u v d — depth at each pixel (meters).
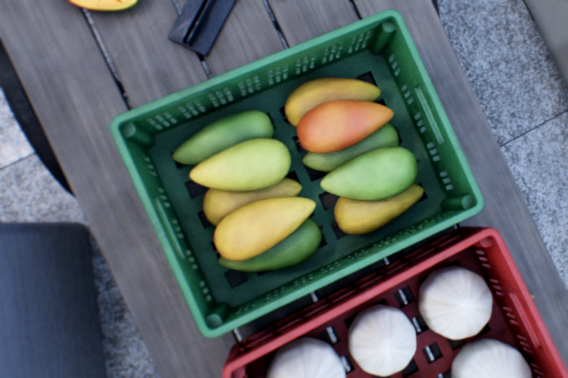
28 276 1.023
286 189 0.986
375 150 0.974
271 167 0.938
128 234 0.996
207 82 0.869
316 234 0.985
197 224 1.003
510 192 1.109
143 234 1.000
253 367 1.002
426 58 1.101
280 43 1.060
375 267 1.059
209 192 0.967
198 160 0.967
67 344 1.150
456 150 0.922
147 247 0.999
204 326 0.844
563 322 1.108
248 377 0.976
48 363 1.053
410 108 1.055
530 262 1.106
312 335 1.021
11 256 0.972
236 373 0.864
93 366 1.274
